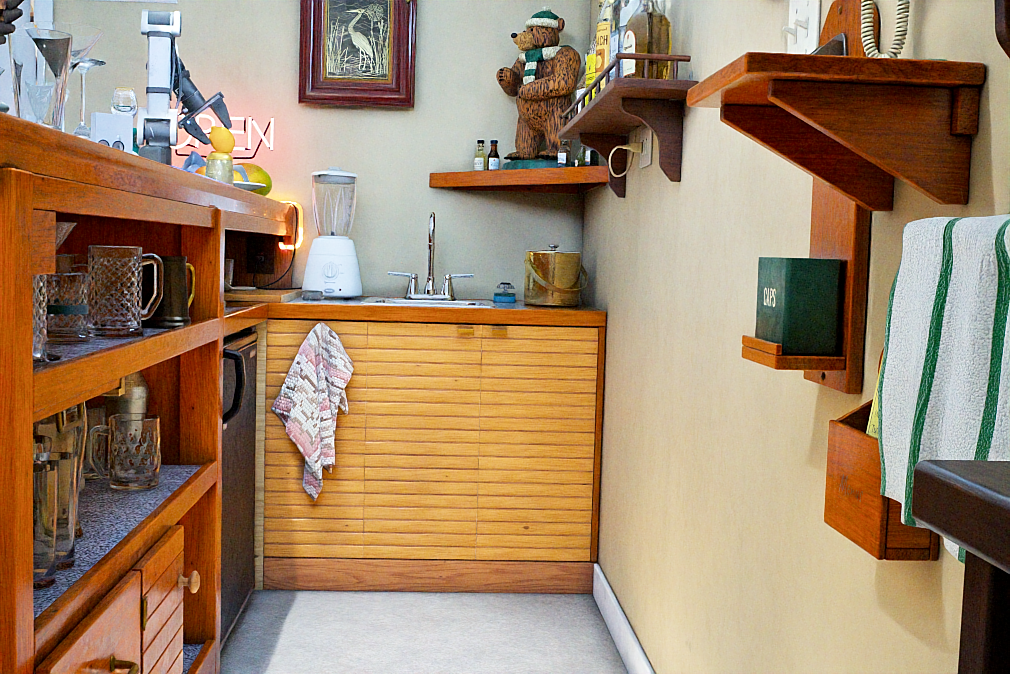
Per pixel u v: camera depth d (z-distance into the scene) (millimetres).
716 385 1904
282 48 3608
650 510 2448
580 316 3129
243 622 2859
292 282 3662
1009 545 323
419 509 3153
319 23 3554
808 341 1260
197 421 2394
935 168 1006
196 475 2234
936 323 885
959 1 1036
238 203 2641
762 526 1618
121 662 1552
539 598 3138
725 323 1856
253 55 3604
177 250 2384
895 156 1003
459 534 3166
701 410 2007
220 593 2472
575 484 3174
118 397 2276
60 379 1375
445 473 3150
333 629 2829
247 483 2872
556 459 3165
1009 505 326
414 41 3570
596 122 2634
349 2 3561
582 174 3212
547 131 3460
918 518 386
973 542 345
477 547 3171
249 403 2877
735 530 1761
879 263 1214
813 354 1262
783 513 1523
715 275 1931
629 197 2821
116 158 1618
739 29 1811
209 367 2388
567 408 3156
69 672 1372
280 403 3074
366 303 3172
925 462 386
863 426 1184
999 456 767
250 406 2895
